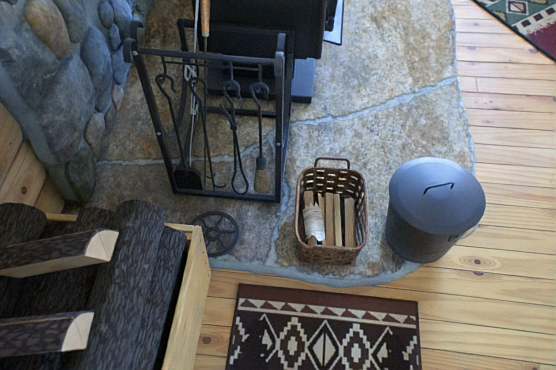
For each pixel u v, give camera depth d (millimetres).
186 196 1824
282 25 1740
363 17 2352
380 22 2332
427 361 1570
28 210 1369
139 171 1881
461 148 1947
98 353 1099
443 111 2049
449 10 2374
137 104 2055
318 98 2085
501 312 1657
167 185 1849
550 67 2246
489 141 2031
